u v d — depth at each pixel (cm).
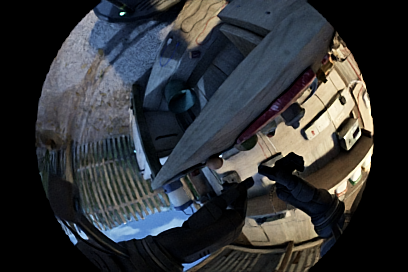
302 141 34.8
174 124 81.1
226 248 77.0
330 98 16.9
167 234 5.9
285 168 13.8
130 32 25.6
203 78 76.5
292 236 29.5
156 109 72.1
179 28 26.8
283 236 36.8
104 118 68.5
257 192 59.5
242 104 6.7
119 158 91.4
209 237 6.0
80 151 52.5
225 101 7.6
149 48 47.0
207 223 7.2
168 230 6.6
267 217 36.1
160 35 41.5
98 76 34.5
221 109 8.1
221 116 8.2
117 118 82.8
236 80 6.6
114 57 33.8
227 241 6.6
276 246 38.2
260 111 11.6
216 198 9.9
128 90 67.7
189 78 63.1
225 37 40.7
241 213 8.4
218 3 15.8
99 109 56.5
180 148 13.6
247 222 67.0
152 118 70.9
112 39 20.6
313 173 29.4
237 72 6.3
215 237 6.1
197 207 106.3
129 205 69.3
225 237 6.4
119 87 58.2
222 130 9.2
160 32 39.0
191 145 11.7
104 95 51.6
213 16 24.4
